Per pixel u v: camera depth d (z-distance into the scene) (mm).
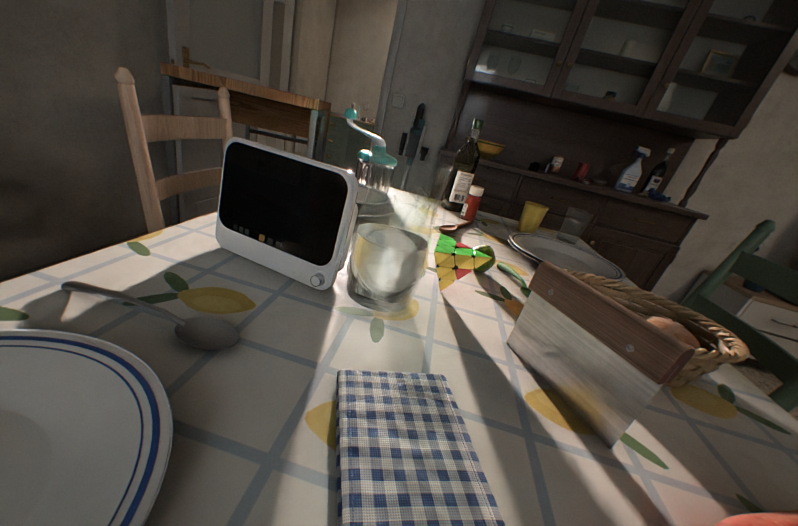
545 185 1934
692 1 1563
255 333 338
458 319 452
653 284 2007
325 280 427
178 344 302
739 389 446
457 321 447
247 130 2024
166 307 344
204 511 191
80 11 1312
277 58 4176
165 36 1695
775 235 2171
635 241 1932
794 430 389
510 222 1102
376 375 303
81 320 303
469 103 2215
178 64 1657
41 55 1234
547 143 2212
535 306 384
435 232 806
